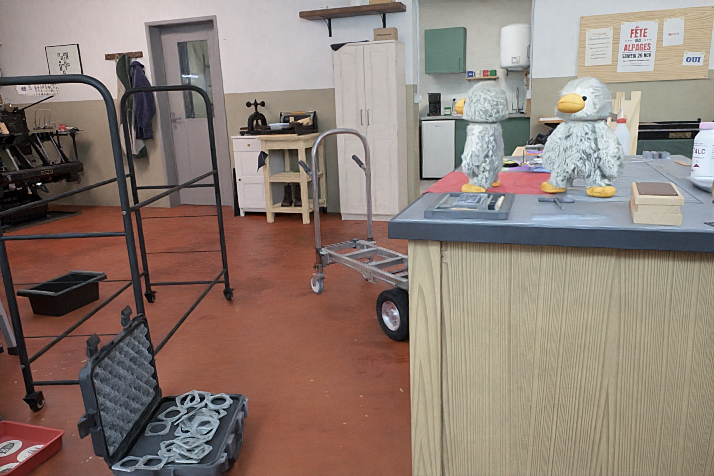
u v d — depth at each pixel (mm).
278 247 4504
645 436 1114
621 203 1209
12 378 2439
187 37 6108
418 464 1291
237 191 5760
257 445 1887
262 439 1920
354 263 3027
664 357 1064
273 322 2951
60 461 1843
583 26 4669
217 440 1720
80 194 6928
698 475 1099
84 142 6705
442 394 1239
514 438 1209
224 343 2713
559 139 1328
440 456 1267
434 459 1274
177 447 1637
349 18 5302
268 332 2824
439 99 7963
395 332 2633
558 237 1032
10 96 6902
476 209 1124
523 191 1405
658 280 1034
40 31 6509
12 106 6342
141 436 1757
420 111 8318
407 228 1124
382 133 5095
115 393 1662
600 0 4595
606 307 1076
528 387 1169
